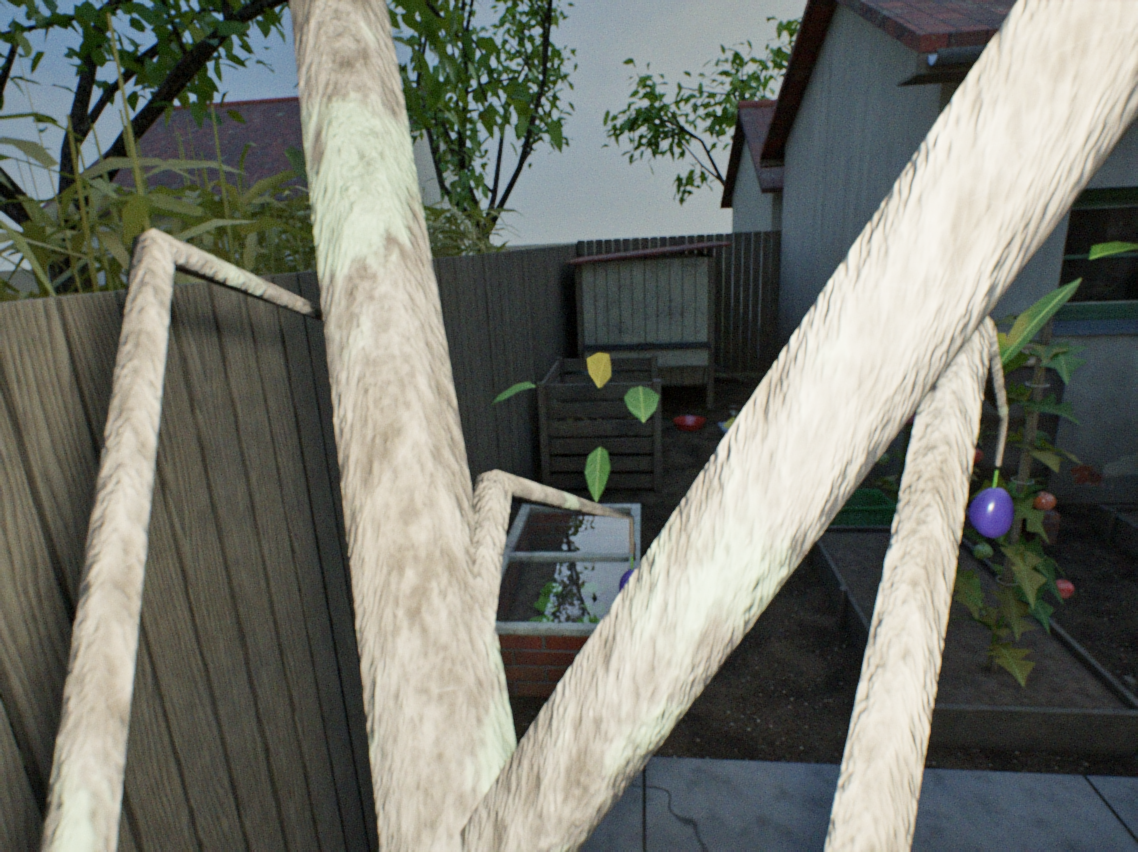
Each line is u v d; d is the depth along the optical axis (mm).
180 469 1226
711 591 173
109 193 2126
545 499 360
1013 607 2318
